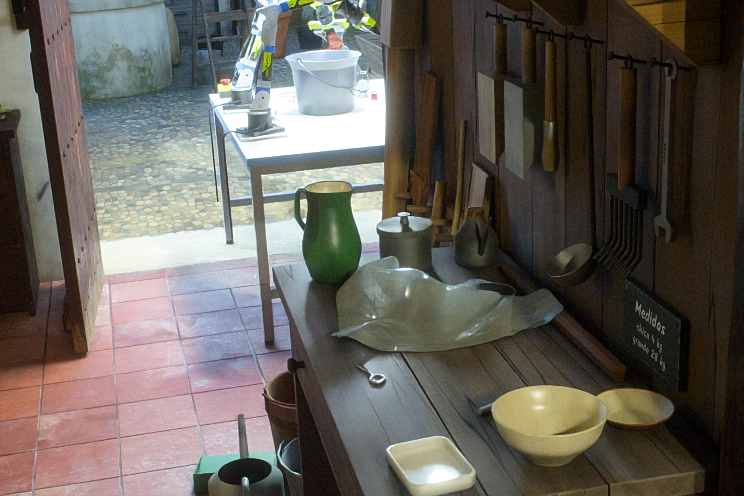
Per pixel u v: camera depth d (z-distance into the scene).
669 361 1.682
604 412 1.545
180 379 3.911
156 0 9.491
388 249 2.322
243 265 5.055
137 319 4.481
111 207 6.101
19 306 4.542
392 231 2.303
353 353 1.951
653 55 1.653
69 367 4.058
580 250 1.961
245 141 4.184
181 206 6.049
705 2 1.431
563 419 1.617
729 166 1.471
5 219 4.427
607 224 1.894
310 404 2.216
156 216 5.887
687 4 1.427
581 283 1.929
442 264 2.376
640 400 1.691
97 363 4.080
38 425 3.629
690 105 1.558
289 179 6.488
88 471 3.318
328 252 2.248
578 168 1.995
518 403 1.622
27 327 4.457
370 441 1.642
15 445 3.499
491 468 1.550
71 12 9.149
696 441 1.593
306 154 3.963
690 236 1.602
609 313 1.929
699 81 1.525
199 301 4.642
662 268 1.703
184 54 11.651
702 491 1.527
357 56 4.547
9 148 4.350
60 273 4.974
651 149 1.695
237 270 4.993
